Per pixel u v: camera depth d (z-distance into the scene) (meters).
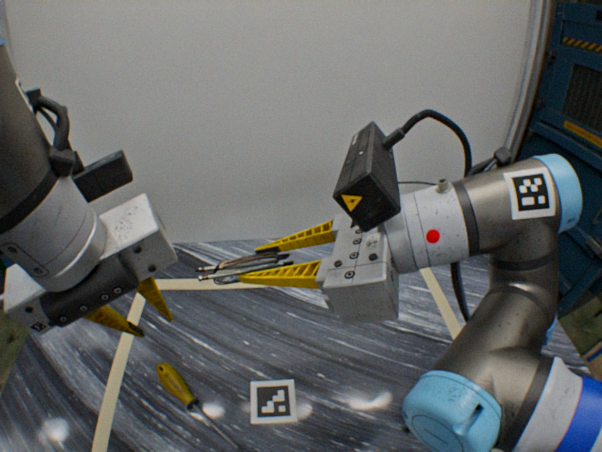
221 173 0.573
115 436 0.272
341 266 0.172
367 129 0.205
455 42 0.430
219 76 0.450
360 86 0.486
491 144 0.584
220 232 0.672
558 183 0.121
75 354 0.380
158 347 0.429
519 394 0.080
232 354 0.432
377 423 0.323
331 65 0.458
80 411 0.289
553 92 0.975
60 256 0.107
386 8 0.393
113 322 0.199
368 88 0.489
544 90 1.042
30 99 0.089
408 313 0.497
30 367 0.324
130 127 0.481
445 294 0.528
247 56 0.434
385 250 0.166
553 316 0.139
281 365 0.417
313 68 0.459
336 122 0.529
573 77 0.936
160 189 0.579
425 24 0.410
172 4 0.354
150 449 0.270
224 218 0.647
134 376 0.372
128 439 0.274
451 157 0.600
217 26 0.393
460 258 0.168
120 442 0.266
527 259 0.139
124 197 0.579
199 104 0.477
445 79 0.481
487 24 0.400
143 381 0.367
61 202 0.104
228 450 0.289
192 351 0.430
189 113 0.485
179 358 0.415
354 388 0.377
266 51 0.432
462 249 0.160
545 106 1.058
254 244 0.682
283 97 0.488
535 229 0.132
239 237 0.688
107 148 0.499
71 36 0.340
